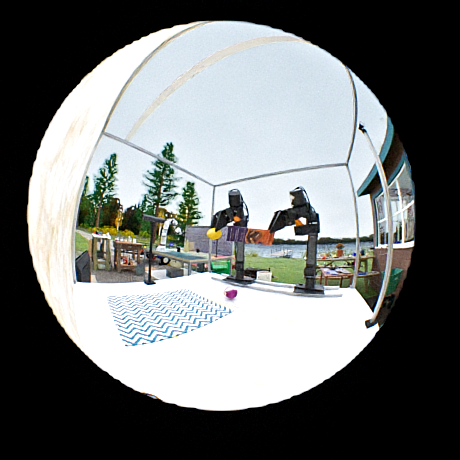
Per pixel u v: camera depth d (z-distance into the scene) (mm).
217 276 1107
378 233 1729
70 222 350
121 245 3063
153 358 184
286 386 87
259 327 381
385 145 720
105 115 346
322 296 559
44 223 76
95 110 168
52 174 83
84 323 172
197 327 369
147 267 4084
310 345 223
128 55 67
